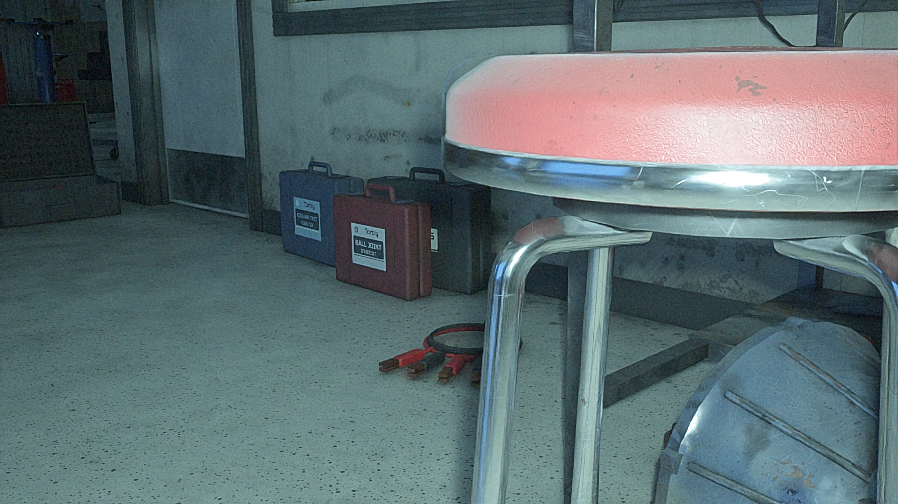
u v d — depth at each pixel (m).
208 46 3.915
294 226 3.190
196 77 4.028
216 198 4.071
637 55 0.434
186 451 1.625
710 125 0.394
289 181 3.166
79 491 1.479
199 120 4.070
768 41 2.045
